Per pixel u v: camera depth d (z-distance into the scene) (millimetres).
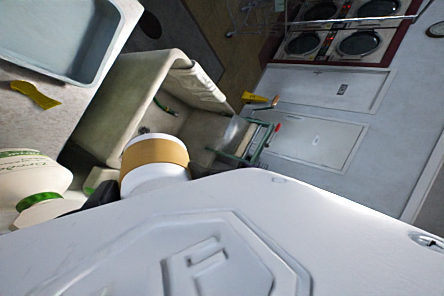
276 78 3043
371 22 2539
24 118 264
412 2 2416
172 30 1250
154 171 95
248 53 2350
